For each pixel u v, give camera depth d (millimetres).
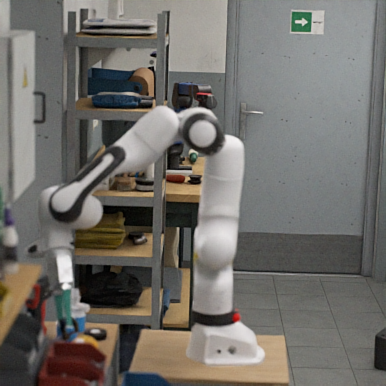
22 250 4273
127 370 4532
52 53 4112
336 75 6408
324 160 6513
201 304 2874
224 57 6285
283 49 6382
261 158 6518
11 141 2570
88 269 4857
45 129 4173
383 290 6348
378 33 6339
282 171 6532
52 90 4141
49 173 4208
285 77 6416
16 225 4253
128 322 4404
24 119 2704
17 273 2127
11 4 4077
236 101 6450
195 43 6272
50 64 4121
